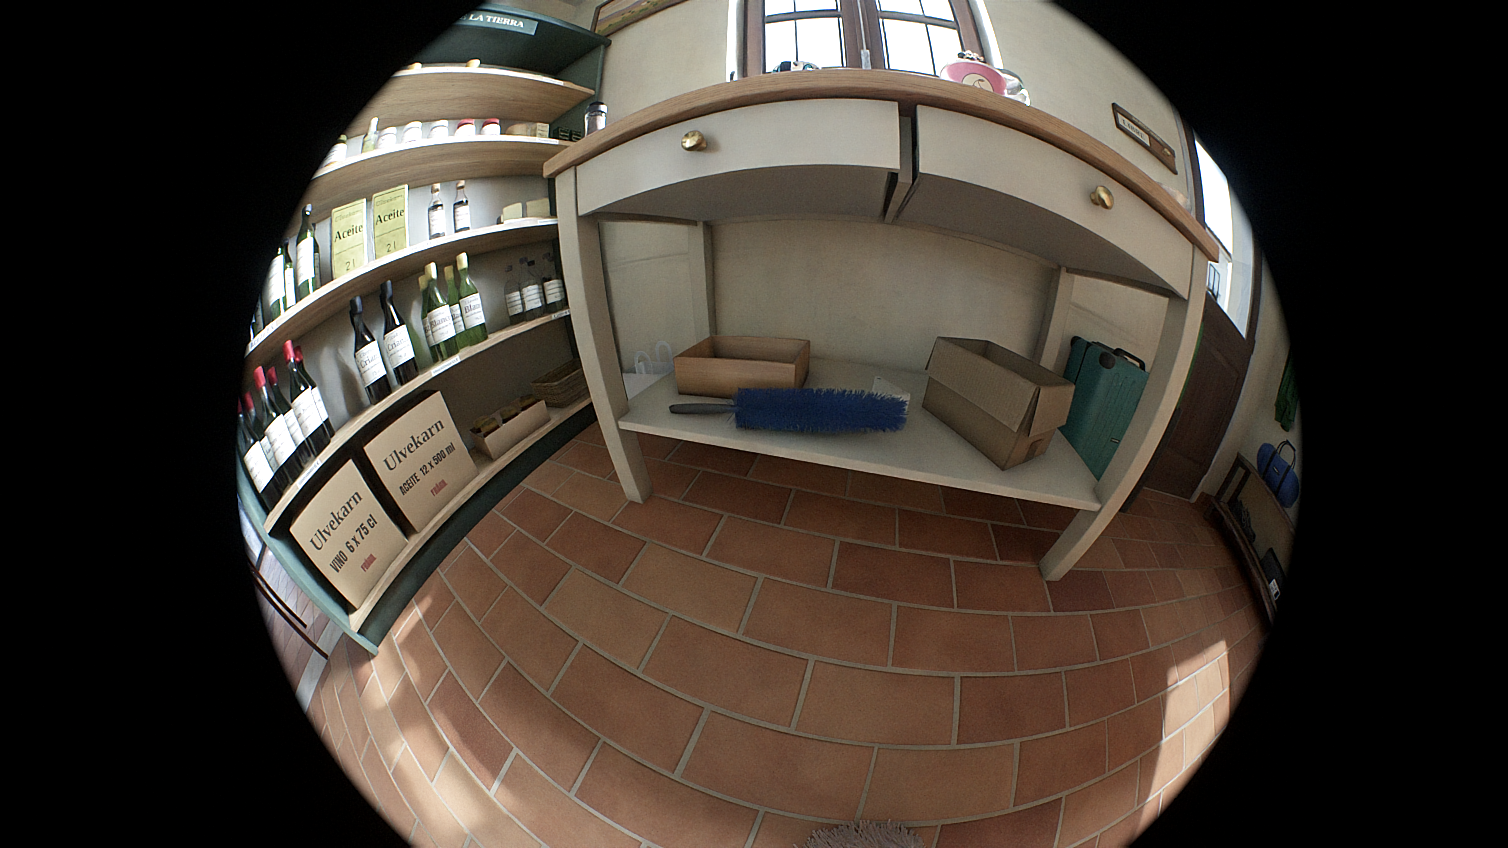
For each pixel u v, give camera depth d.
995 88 0.109
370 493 0.293
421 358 0.525
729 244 0.844
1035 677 0.330
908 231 0.666
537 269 0.900
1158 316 0.368
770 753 0.314
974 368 0.487
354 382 0.273
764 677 0.428
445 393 0.656
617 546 0.656
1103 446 0.551
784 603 0.553
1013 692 0.323
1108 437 0.530
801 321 0.938
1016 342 0.721
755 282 0.902
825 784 0.264
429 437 0.487
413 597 0.384
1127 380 0.422
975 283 0.679
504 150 0.364
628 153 0.284
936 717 0.331
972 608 0.498
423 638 0.311
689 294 0.986
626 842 0.144
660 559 0.634
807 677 0.428
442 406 0.520
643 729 0.330
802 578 0.600
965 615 0.487
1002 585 0.527
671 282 0.974
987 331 0.744
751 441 0.554
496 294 0.757
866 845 0.138
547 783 0.193
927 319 0.800
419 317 0.470
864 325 0.881
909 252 0.703
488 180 0.470
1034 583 0.509
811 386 0.763
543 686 0.351
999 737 0.260
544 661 0.394
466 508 0.617
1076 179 0.131
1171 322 0.151
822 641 0.483
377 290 0.265
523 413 0.826
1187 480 0.509
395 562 0.347
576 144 0.255
